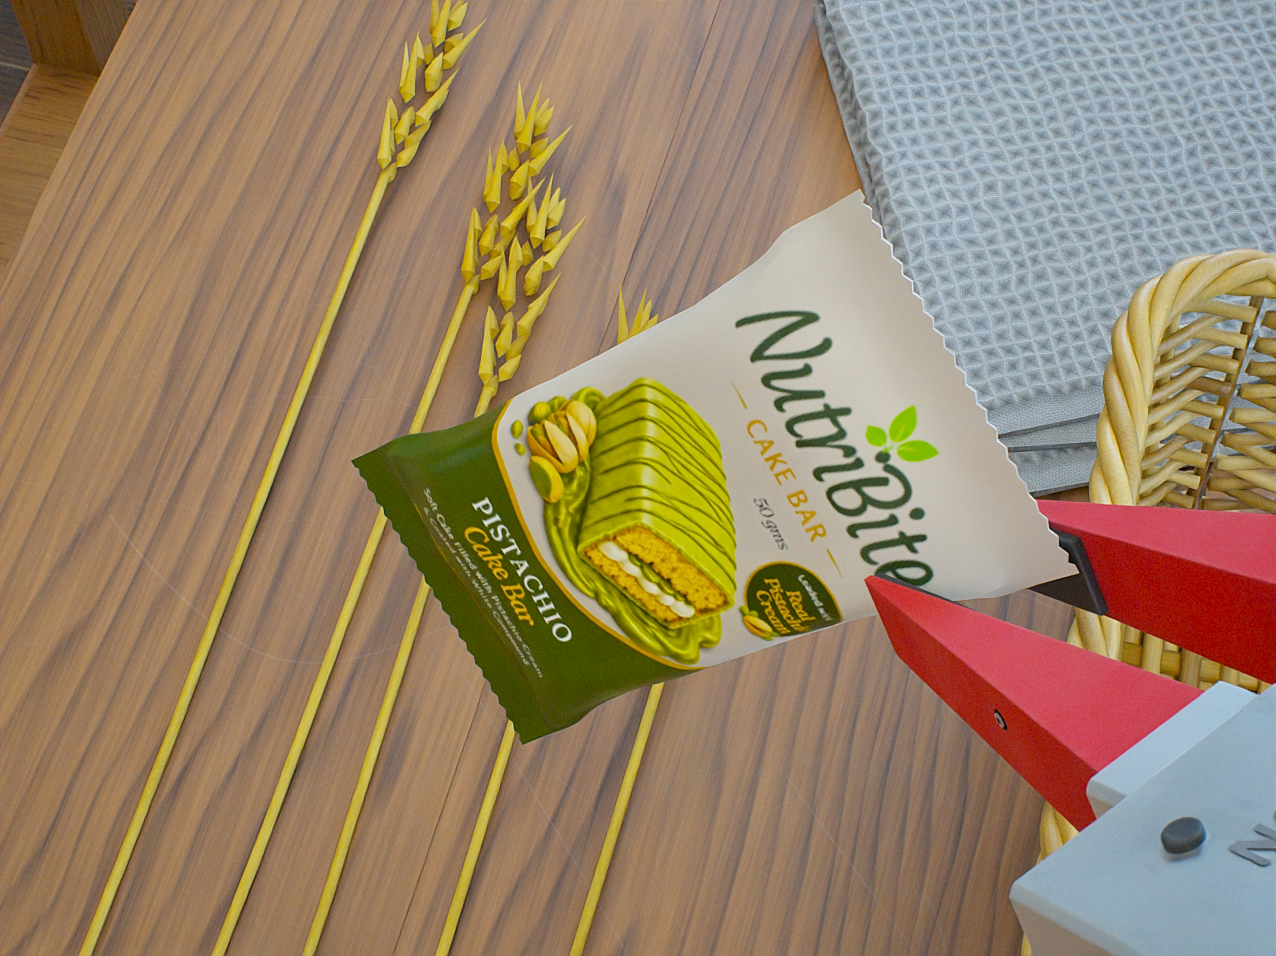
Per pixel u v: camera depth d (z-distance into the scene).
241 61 0.765
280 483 0.694
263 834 0.641
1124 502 0.571
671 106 0.759
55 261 0.729
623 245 0.734
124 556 0.683
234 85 0.761
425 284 0.727
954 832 0.648
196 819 0.646
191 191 0.741
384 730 0.655
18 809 0.647
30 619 0.673
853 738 0.661
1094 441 0.696
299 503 0.691
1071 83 0.754
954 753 0.659
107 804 0.648
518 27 0.773
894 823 0.649
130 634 0.671
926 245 0.722
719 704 0.665
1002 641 0.429
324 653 0.670
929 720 0.663
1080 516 0.457
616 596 0.535
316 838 0.645
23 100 1.139
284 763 0.654
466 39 0.760
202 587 0.679
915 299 0.451
